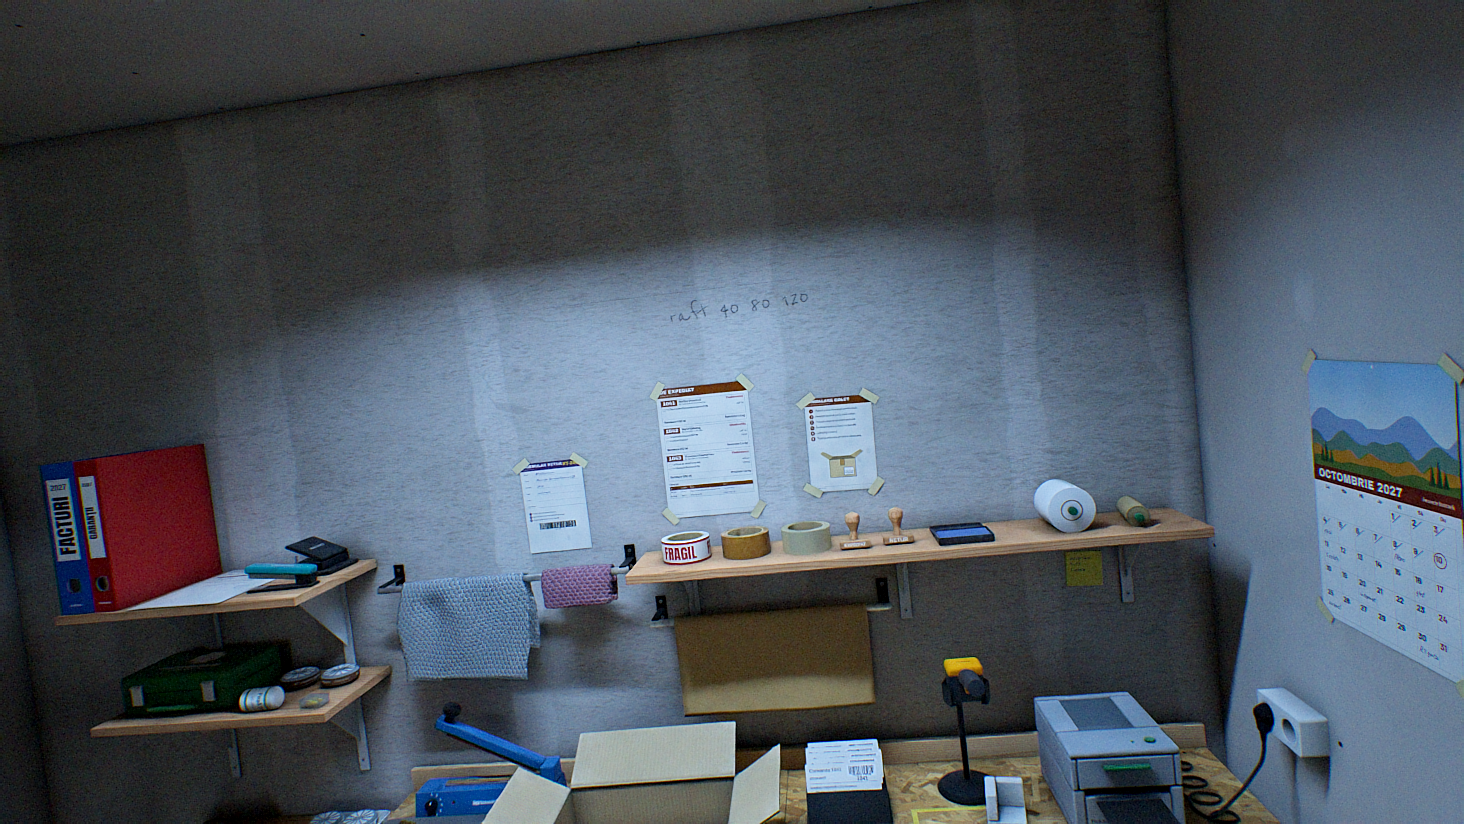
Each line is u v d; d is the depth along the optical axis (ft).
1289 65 4.088
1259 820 4.690
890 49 5.566
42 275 6.342
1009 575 5.699
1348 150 3.718
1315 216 4.008
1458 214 3.133
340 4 4.663
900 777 5.589
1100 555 5.620
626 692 6.048
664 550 5.505
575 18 5.181
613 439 5.940
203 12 4.580
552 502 6.012
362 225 6.042
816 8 5.435
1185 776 5.179
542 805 4.957
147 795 6.526
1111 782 4.617
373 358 6.097
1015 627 5.716
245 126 6.091
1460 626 3.338
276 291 6.145
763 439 5.823
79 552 5.371
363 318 6.086
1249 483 4.913
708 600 5.939
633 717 6.054
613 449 5.944
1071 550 5.643
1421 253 3.343
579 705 6.093
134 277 6.261
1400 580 3.668
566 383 5.951
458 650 6.168
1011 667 5.737
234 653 6.039
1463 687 3.355
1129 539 4.958
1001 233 5.563
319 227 6.078
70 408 6.387
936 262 5.620
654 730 5.504
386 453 6.132
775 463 5.825
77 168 6.255
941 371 5.662
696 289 5.808
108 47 4.870
